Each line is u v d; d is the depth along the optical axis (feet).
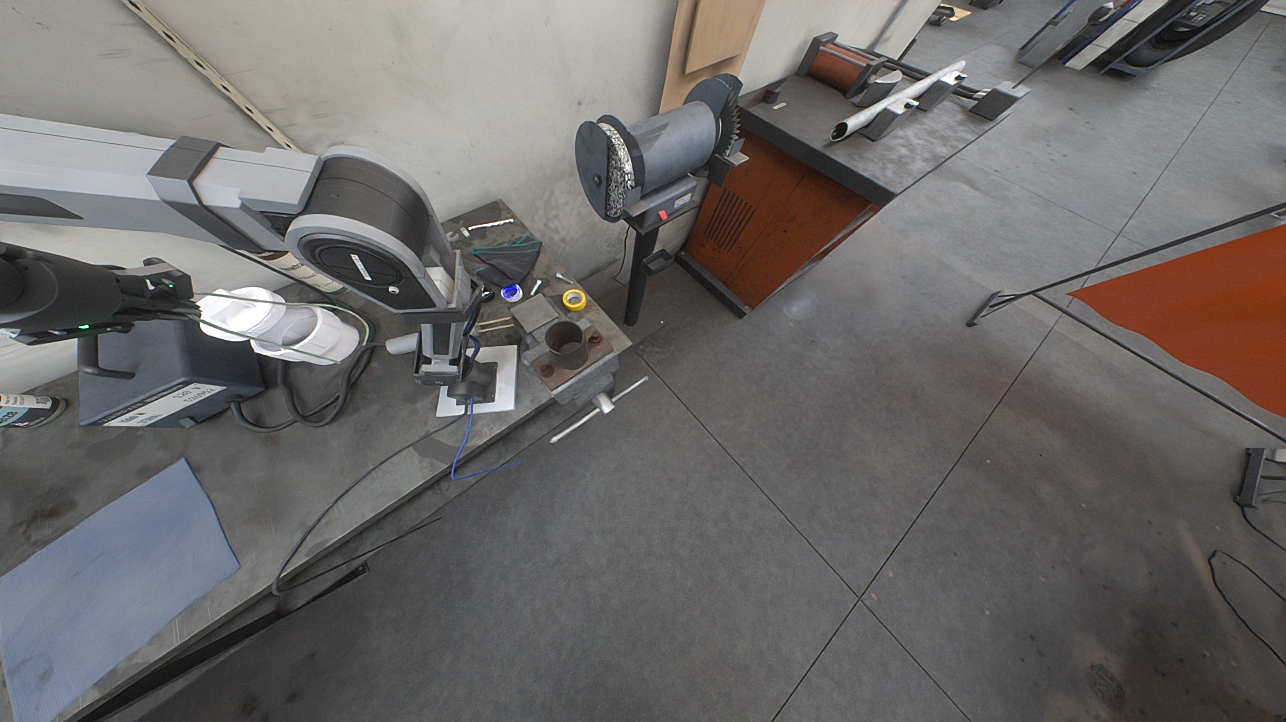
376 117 1.619
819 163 2.789
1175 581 3.738
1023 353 5.217
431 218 0.650
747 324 5.306
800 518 3.923
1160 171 8.020
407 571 3.530
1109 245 6.587
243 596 1.256
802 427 4.483
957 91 3.231
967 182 7.498
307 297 1.956
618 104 2.468
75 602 1.228
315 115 1.475
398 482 1.473
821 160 2.761
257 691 3.040
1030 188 7.469
